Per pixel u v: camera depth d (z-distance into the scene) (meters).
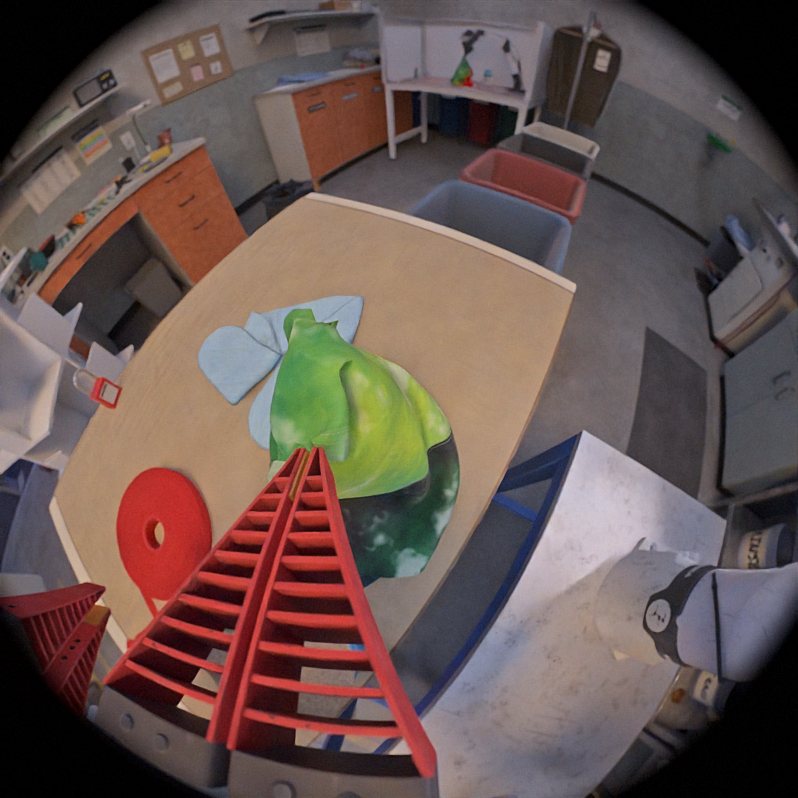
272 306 0.388
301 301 0.388
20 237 0.585
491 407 0.312
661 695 0.173
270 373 0.341
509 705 0.220
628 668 0.214
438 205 0.821
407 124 2.417
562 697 0.214
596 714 0.188
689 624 0.129
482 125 2.209
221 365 0.344
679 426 1.135
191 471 0.291
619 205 2.058
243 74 1.159
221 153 1.532
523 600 0.285
